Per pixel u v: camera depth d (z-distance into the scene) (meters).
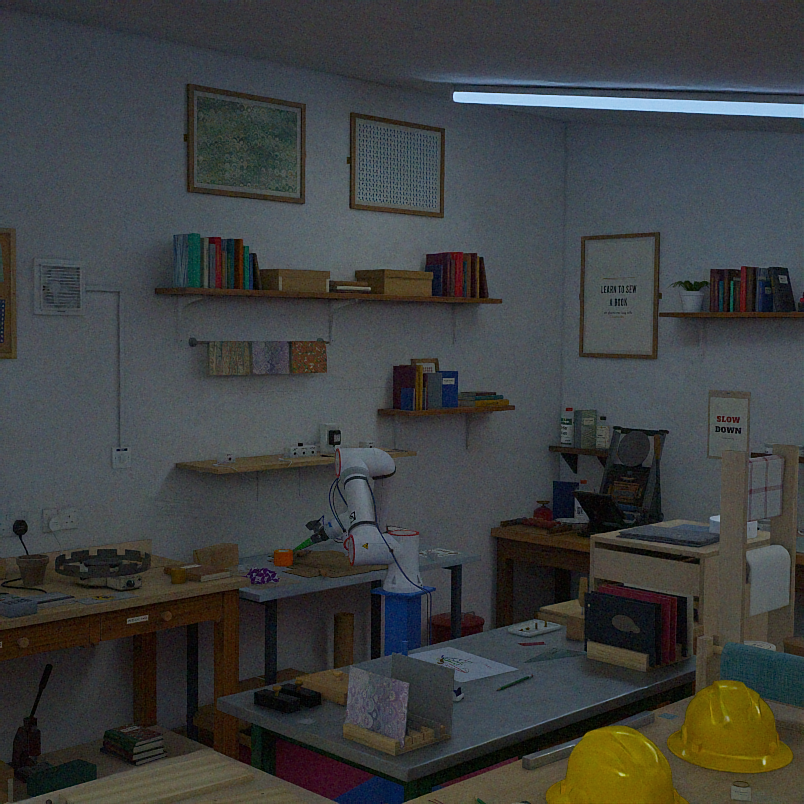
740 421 6.118
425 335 6.124
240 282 5.067
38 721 4.737
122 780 2.795
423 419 6.144
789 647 3.360
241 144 5.262
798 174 5.858
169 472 5.100
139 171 4.927
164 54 4.981
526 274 6.648
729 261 6.135
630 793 2.387
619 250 6.590
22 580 4.383
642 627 3.373
